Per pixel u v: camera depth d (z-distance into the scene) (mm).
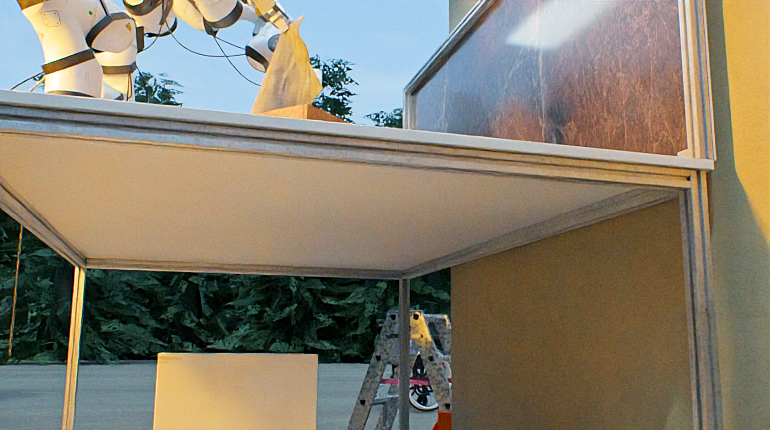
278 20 1544
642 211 1494
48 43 1457
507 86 2083
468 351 2366
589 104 1646
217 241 2112
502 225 1808
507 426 2054
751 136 1212
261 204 1566
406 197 1484
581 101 1680
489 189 1405
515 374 2023
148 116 976
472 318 2348
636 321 1493
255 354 1516
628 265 1531
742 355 1205
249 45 2036
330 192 1441
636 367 1485
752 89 1216
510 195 1458
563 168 1173
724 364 1244
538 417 1879
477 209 1605
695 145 1249
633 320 1504
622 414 1523
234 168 1255
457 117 2464
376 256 2427
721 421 1174
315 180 1340
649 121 1426
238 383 1496
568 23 1760
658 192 1318
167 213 1678
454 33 2473
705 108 1258
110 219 1762
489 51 2226
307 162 1211
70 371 2442
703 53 1276
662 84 1393
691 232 1226
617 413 1541
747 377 1192
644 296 1472
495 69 2173
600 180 1183
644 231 1484
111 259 2539
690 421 1319
